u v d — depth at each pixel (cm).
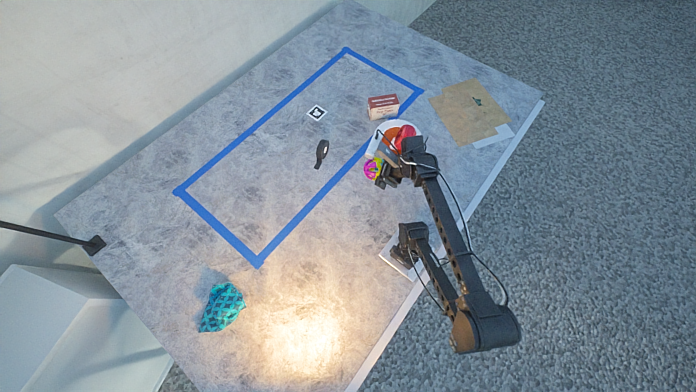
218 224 99.3
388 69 133.5
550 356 144.9
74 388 93.8
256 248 95.6
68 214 101.0
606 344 147.4
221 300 84.0
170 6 98.7
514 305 155.5
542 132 207.7
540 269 164.1
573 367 142.8
